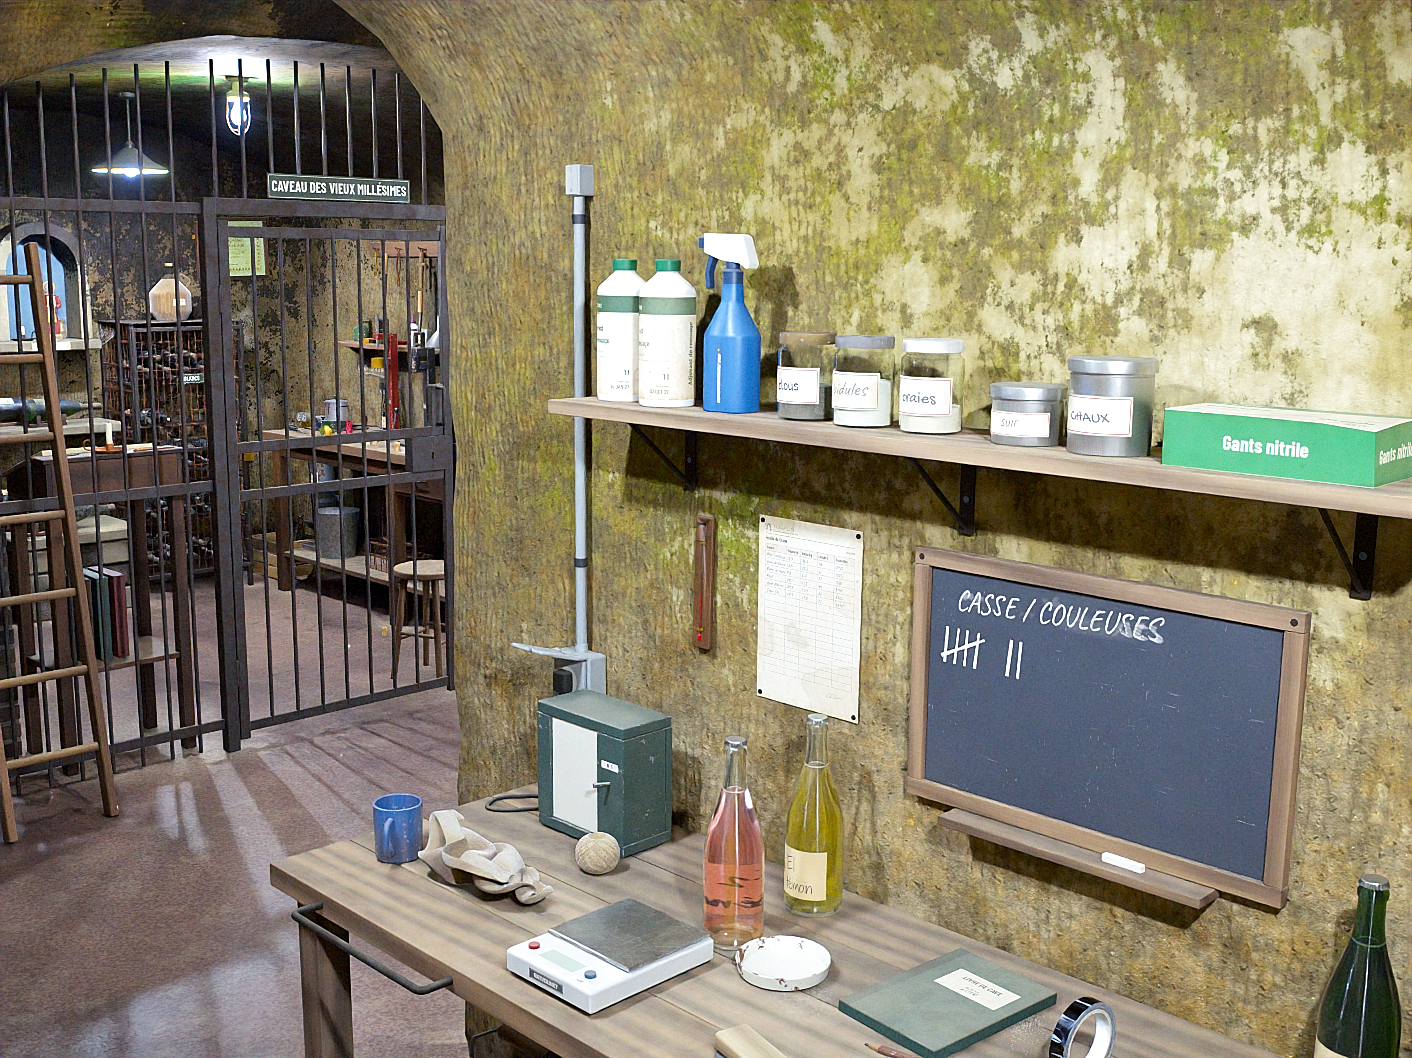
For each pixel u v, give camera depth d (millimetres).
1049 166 1918
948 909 2185
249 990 3785
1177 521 1855
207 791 5199
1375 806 1717
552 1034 1897
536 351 2709
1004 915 2114
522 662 2846
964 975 1999
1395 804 1699
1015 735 2049
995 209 1984
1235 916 1859
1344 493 1512
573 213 2548
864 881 2295
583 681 2641
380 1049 3510
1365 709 1713
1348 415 1627
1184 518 1848
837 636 2272
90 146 7882
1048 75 1898
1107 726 1945
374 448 7516
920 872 2214
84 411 8062
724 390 2206
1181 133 1785
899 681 2202
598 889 2307
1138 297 1855
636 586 2593
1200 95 1761
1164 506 1865
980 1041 1863
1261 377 1758
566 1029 1883
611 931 2057
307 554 8229
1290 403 1737
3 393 7748
